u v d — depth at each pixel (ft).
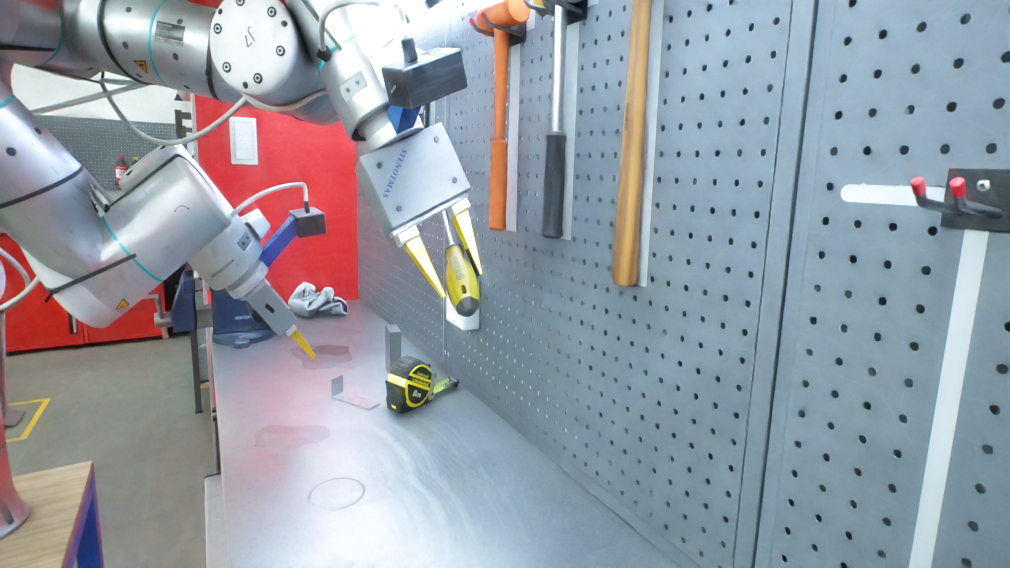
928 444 1.278
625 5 2.177
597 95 2.248
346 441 2.846
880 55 1.319
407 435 2.933
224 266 2.653
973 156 1.173
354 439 2.869
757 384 1.668
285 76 1.906
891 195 1.315
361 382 3.637
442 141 2.042
